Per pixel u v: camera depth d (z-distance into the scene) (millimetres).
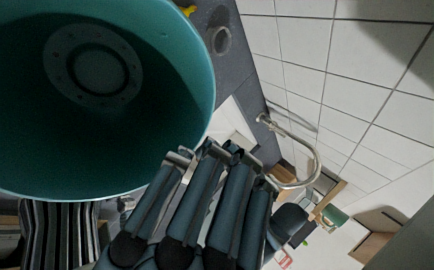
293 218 106
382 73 311
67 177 253
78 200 237
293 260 2144
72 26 295
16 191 187
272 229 111
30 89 280
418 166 417
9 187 183
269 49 489
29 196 196
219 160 103
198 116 325
